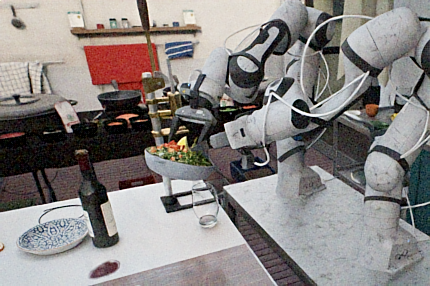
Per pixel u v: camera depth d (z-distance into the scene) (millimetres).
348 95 1058
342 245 1420
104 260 1218
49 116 2742
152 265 1199
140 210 1489
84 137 2681
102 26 3919
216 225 1402
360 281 1248
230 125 998
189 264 1200
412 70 3062
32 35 3770
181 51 4345
